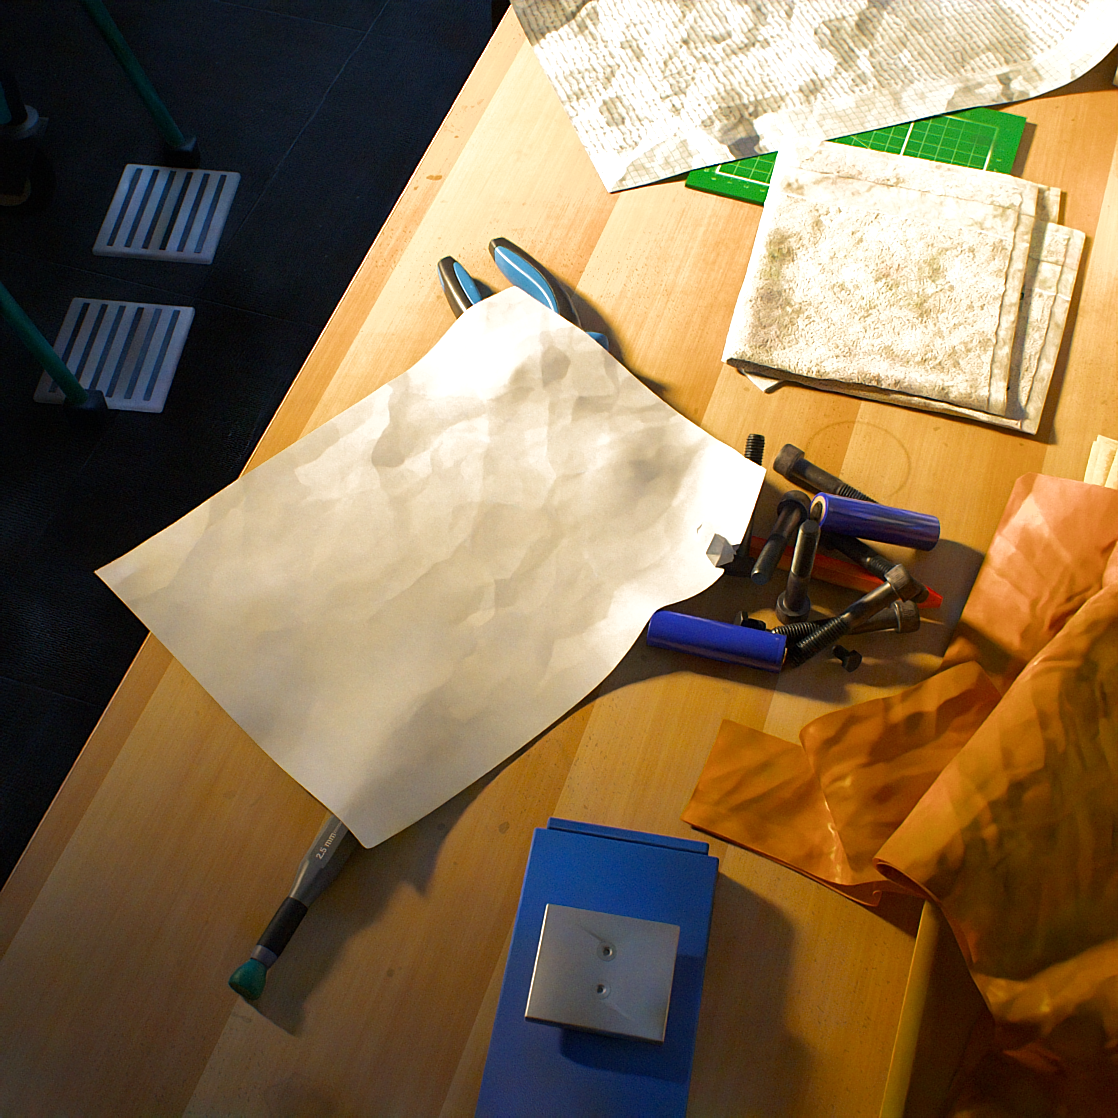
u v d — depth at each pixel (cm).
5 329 210.8
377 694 74.5
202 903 69.0
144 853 70.4
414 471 83.0
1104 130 99.4
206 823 71.2
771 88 100.9
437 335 88.8
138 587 78.5
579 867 67.9
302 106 238.0
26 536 190.9
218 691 75.0
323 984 66.9
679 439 82.2
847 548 78.4
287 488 82.3
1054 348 88.1
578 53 103.5
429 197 95.5
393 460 83.4
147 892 69.3
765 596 78.6
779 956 67.7
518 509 81.4
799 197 94.0
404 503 81.7
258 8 252.0
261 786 72.3
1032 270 91.6
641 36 104.5
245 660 76.1
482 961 67.5
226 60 244.3
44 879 69.6
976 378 86.2
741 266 92.2
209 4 252.5
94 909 68.8
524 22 105.3
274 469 83.1
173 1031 65.7
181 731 74.0
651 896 67.1
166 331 190.1
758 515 81.6
